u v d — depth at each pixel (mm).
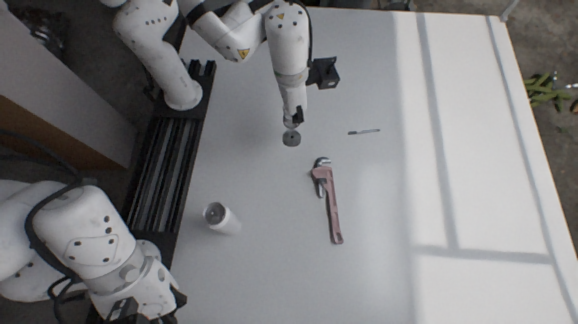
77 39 2066
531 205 763
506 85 921
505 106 889
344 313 663
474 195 775
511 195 774
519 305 668
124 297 368
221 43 421
